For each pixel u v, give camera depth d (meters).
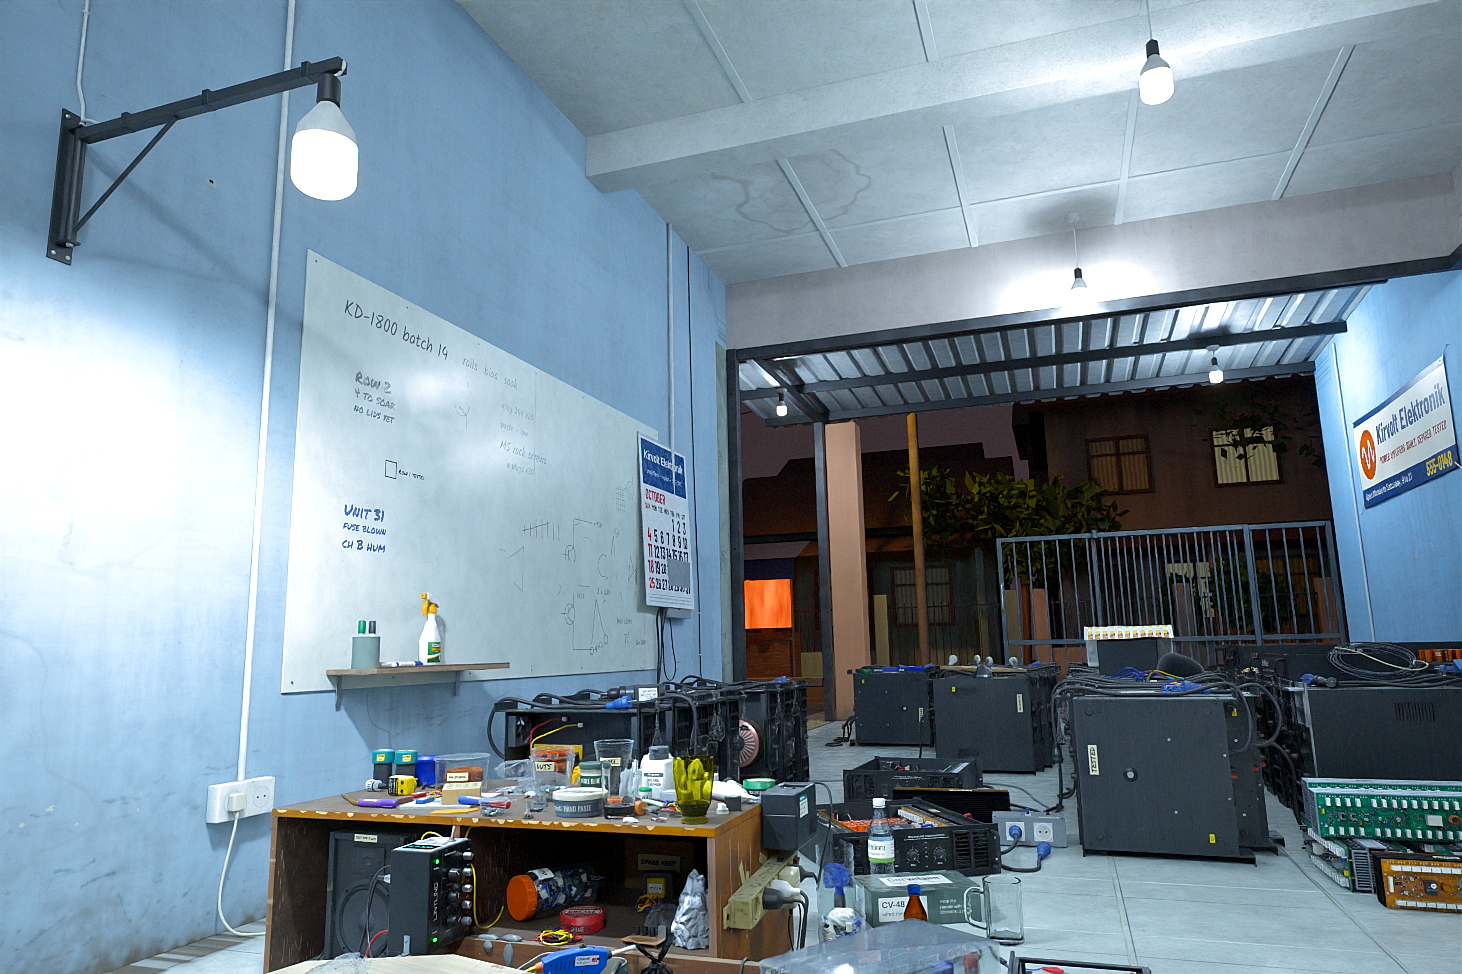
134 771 2.132
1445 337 5.356
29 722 1.925
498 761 3.485
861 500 9.038
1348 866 2.468
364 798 2.164
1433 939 2.064
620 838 2.288
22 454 1.953
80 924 1.991
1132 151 4.829
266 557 2.535
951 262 5.967
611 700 3.510
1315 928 2.160
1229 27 3.650
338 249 2.891
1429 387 5.608
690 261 5.858
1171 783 2.866
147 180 2.281
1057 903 2.414
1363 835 2.537
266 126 2.653
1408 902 2.277
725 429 6.237
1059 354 7.715
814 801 2.082
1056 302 5.709
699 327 5.920
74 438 2.060
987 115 4.095
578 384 4.317
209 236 2.440
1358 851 2.459
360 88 3.045
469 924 1.811
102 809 2.055
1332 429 7.610
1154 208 5.471
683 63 4.027
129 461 2.179
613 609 4.461
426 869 1.743
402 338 3.137
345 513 2.819
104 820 2.058
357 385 2.913
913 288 6.024
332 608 2.741
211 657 2.348
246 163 2.575
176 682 2.250
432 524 3.212
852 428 9.004
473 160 3.637
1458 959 1.934
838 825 2.883
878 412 9.137
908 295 6.028
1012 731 4.831
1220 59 3.735
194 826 2.266
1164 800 2.867
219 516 2.403
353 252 2.954
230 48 2.553
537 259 4.048
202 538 2.350
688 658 5.322
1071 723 3.009
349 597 2.810
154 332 2.267
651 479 4.962
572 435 4.209
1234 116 4.526
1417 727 3.096
